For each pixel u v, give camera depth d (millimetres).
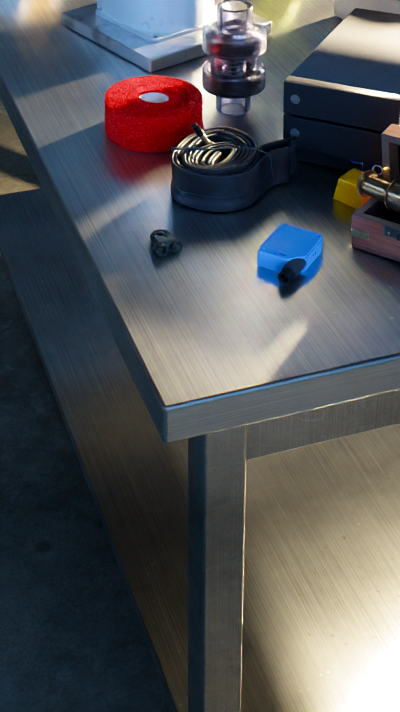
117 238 1138
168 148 1289
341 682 1443
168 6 1514
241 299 1049
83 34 1572
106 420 1862
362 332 1005
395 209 1100
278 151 1208
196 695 1141
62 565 1889
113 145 1305
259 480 1744
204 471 1026
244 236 1139
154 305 1042
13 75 1468
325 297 1050
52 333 2060
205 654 1106
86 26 1562
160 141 1285
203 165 1184
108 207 1189
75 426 1850
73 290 2172
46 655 1741
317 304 1041
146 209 1185
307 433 1058
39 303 2138
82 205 1193
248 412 950
